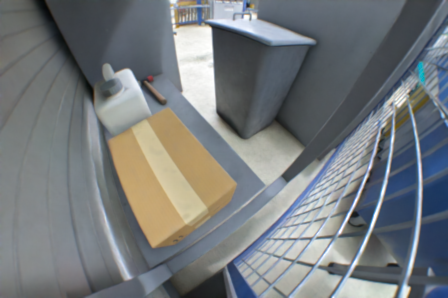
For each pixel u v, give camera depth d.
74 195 0.240
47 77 0.250
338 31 0.346
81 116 0.443
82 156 0.350
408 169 0.306
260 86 0.479
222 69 0.577
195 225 0.301
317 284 0.409
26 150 0.142
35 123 0.180
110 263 0.227
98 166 0.433
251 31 0.353
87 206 0.271
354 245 0.486
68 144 0.299
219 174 0.286
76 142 0.342
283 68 0.461
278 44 0.334
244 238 0.518
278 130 0.841
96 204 0.312
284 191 0.634
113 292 0.112
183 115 0.579
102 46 0.459
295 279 0.427
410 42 0.079
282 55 0.398
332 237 0.147
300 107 0.682
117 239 0.313
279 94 0.606
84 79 0.596
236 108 0.664
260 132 0.820
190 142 0.323
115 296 0.110
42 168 0.171
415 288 0.115
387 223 0.334
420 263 0.220
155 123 0.350
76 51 0.390
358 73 0.374
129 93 0.295
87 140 0.426
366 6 0.226
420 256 0.222
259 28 0.399
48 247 0.114
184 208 0.244
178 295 0.374
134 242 0.392
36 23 0.186
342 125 0.227
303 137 0.764
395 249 0.315
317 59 0.477
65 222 0.175
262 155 0.735
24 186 0.117
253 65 0.430
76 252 0.161
